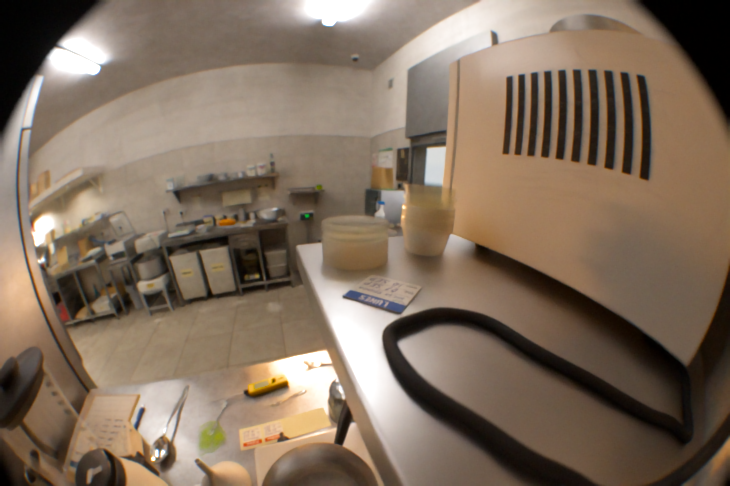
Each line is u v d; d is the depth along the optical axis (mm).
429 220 232
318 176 3062
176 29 713
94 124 1216
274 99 2312
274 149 2659
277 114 2432
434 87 1561
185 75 1625
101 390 444
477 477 62
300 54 1908
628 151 87
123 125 1528
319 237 3500
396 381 101
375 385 99
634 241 105
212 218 2648
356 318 144
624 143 87
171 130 1943
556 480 50
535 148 165
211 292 2907
